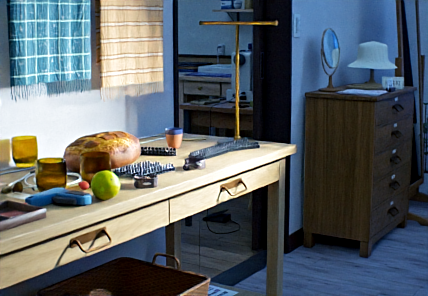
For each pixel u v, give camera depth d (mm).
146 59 2339
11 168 2022
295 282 3291
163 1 2634
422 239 3907
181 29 6259
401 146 3902
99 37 2202
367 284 3246
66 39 2017
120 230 1696
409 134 4013
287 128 3592
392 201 3851
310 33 3727
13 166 2031
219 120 4021
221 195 2075
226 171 2028
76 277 2244
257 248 3729
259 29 3536
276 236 2418
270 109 3631
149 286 2384
